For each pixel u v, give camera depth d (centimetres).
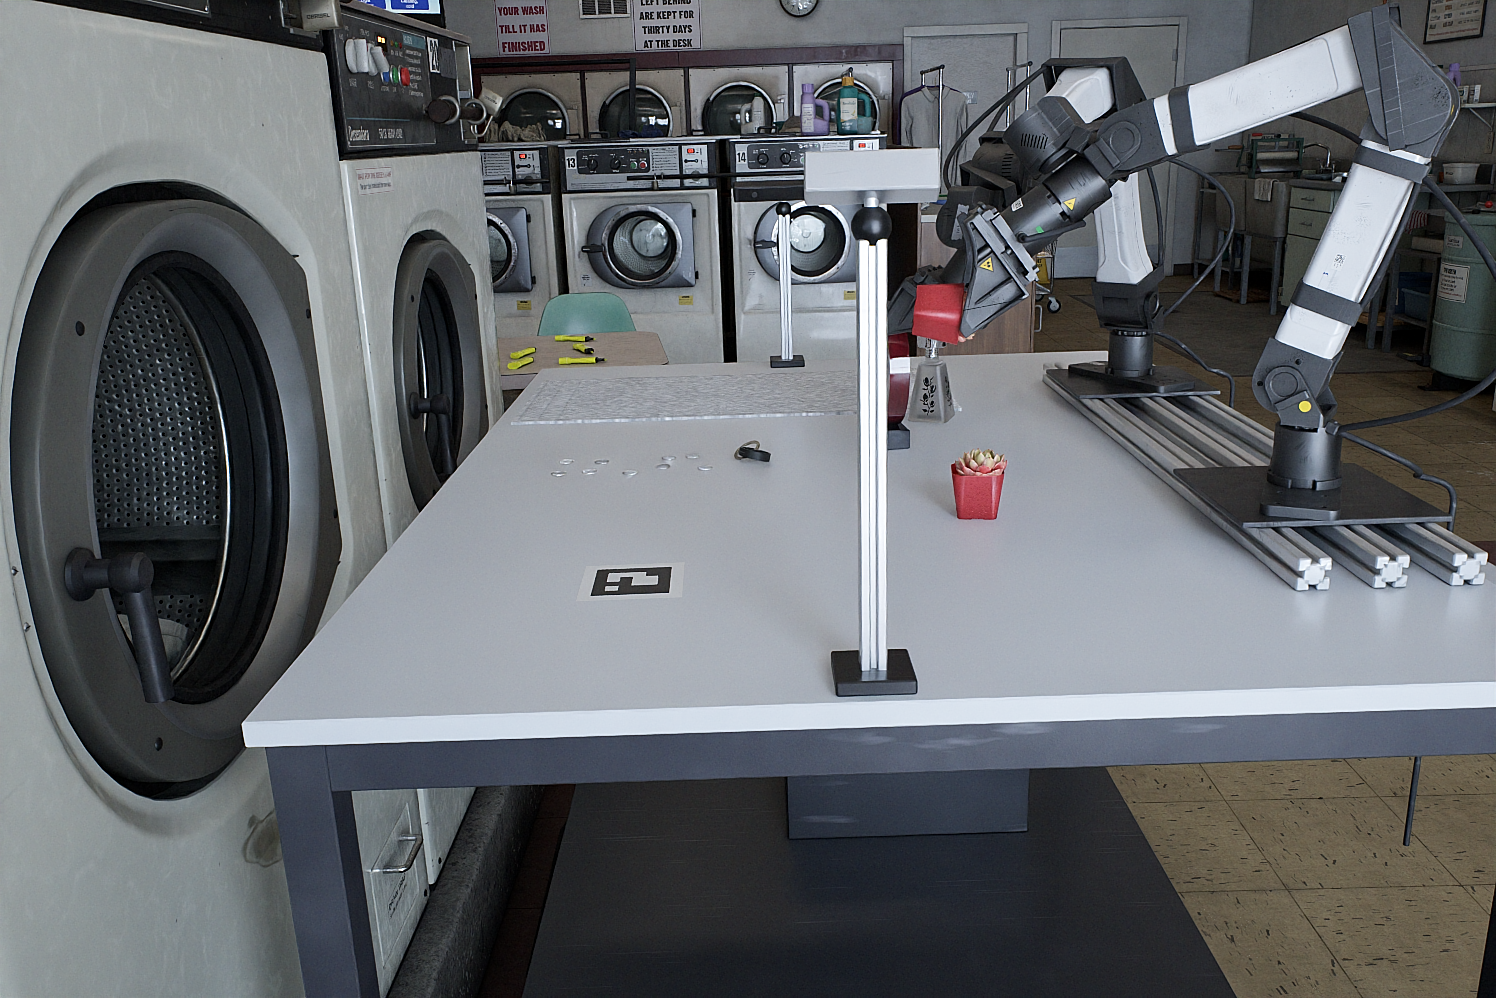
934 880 184.8
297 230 144.4
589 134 527.5
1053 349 747.3
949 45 1033.2
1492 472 466.2
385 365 175.4
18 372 92.5
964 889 182.4
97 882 97.6
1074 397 182.6
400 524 180.3
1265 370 121.4
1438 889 217.9
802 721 90.9
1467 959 199.8
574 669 97.8
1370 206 113.6
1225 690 90.7
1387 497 122.4
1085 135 124.6
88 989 96.0
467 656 100.9
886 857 191.0
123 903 101.4
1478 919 209.5
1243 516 118.1
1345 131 124.7
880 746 92.7
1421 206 755.6
